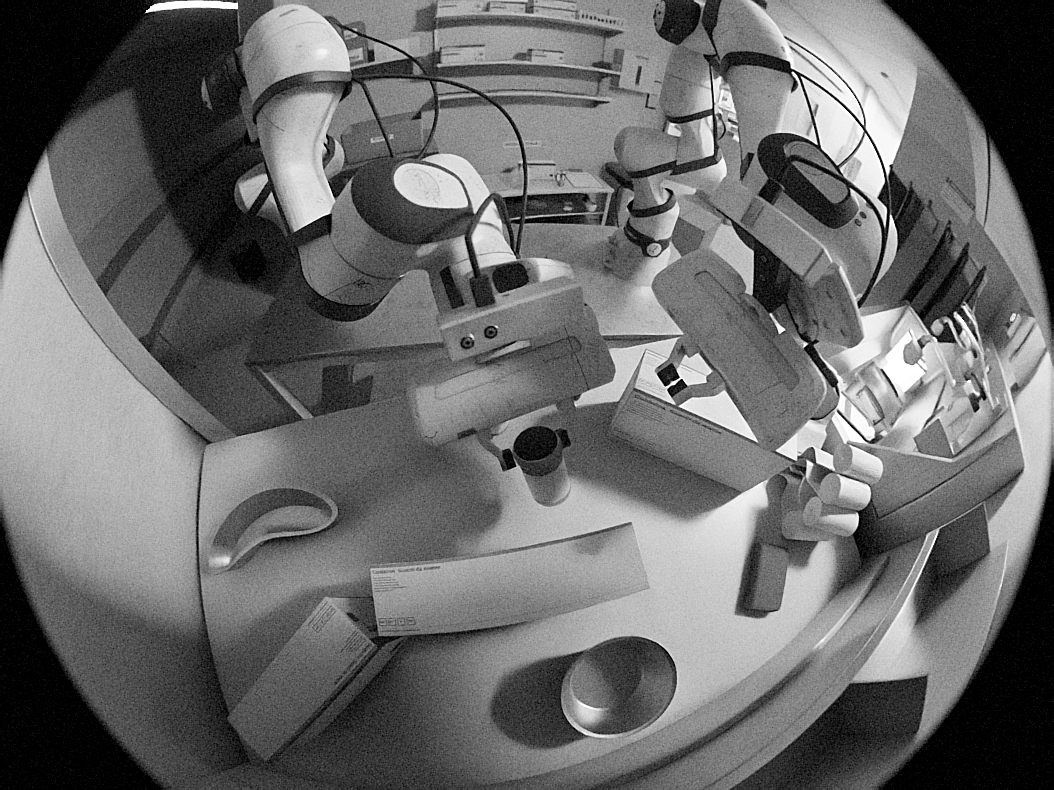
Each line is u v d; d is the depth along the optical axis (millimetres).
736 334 245
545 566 262
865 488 298
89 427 160
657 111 1758
